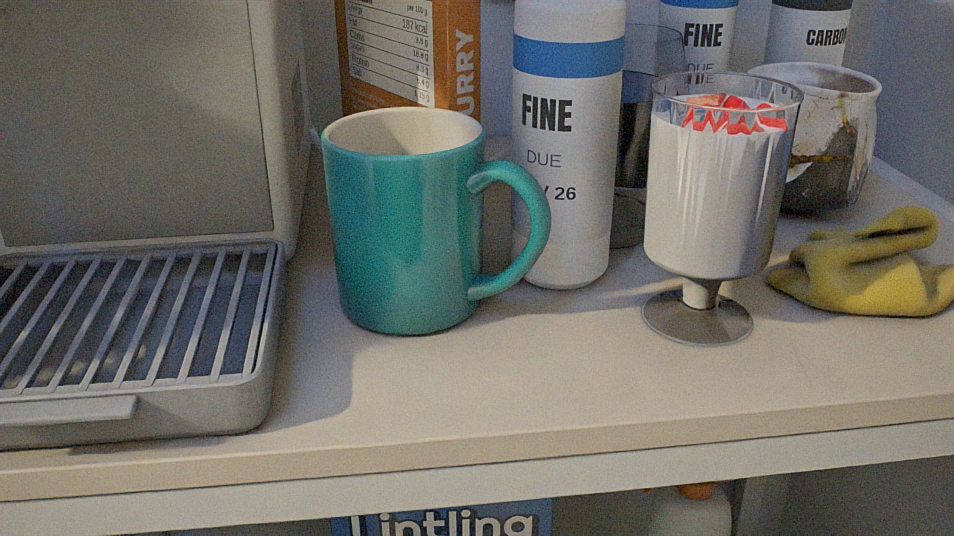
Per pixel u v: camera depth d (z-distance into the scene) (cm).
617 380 38.3
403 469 35.2
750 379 38.3
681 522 74.2
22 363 39.0
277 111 43.7
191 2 40.0
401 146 44.6
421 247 39.2
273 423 35.6
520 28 40.6
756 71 55.2
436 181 37.9
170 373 38.2
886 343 40.9
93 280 45.3
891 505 75.5
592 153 42.0
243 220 45.4
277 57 43.4
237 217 45.3
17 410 32.0
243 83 42.1
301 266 48.8
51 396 32.6
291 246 47.2
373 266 39.9
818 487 88.8
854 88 54.5
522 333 42.0
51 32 39.8
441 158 37.6
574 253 44.4
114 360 39.2
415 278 39.9
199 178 44.0
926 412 37.6
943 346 40.6
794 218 54.7
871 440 38.0
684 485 74.3
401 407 36.6
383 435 34.8
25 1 39.0
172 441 34.5
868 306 42.5
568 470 36.5
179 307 39.2
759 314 43.6
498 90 70.3
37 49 40.0
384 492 35.7
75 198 43.6
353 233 39.6
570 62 39.7
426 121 44.0
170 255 44.2
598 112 41.1
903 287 42.4
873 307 42.5
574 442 35.6
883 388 37.5
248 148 43.7
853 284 43.5
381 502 35.9
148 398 33.2
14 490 33.2
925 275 45.1
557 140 41.5
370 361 39.8
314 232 53.0
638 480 37.2
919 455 38.9
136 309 43.6
